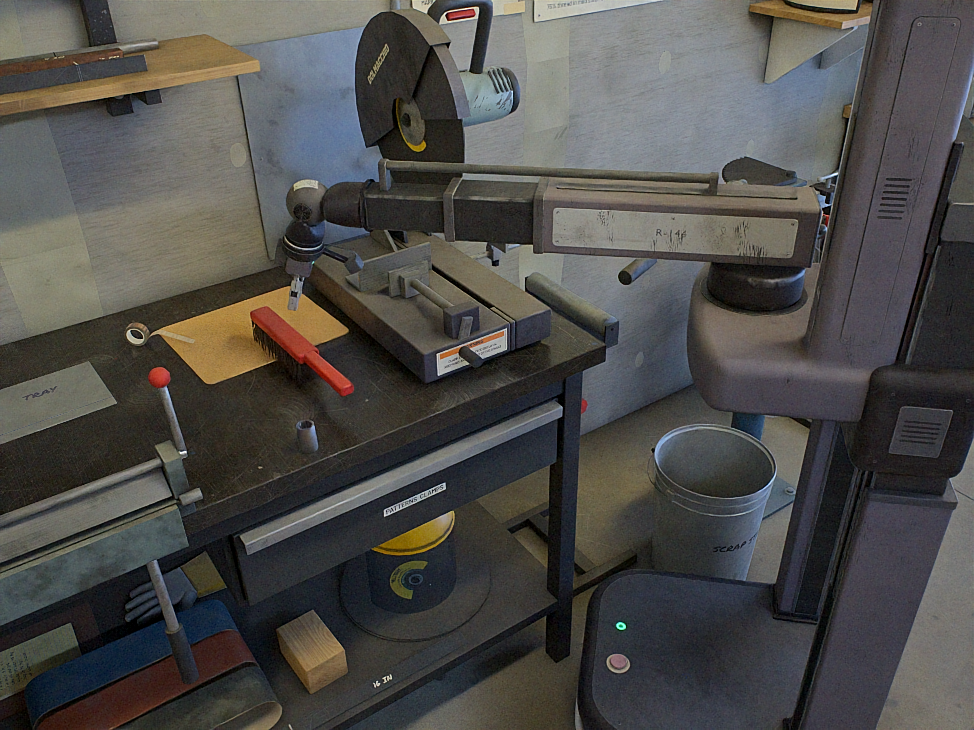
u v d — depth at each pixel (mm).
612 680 1778
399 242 1906
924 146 1005
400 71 1604
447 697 2070
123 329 1759
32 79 1326
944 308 1110
